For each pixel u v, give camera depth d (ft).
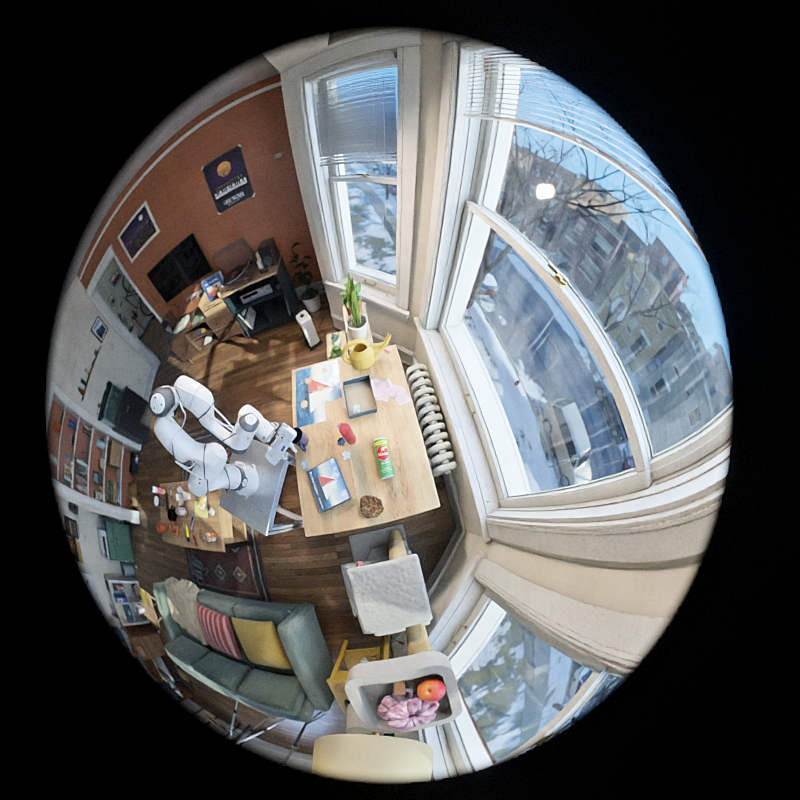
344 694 1.808
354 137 1.941
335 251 4.768
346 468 3.320
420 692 0.698
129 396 4.654
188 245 3.873
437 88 0.739
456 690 0.690
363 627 1.699
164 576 3.423
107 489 2.672
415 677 0.800
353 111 1.423
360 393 3.828
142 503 4.523
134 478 4.910
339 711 2.208
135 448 5.180
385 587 1.915
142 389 6.181
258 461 3.248
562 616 0.834
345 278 5.647
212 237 4.367
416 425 3.590
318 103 1.241
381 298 5.233
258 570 4.381
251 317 7.462
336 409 3.720
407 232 3.240
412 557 2.065
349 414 3.674
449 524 5.043
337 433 3.549
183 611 2.185
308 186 3.064
